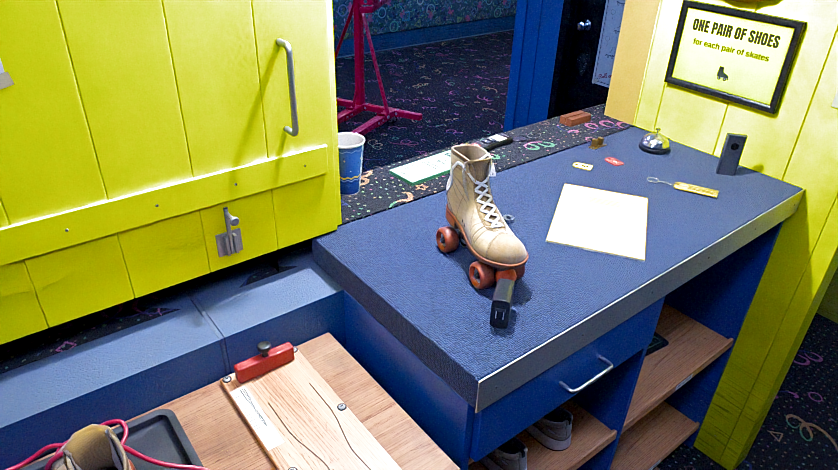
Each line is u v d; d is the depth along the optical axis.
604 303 1.105
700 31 1.641
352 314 1.235
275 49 1.030
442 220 1.354
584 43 3.474
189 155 1.018
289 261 1.321
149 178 0.991
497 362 0.964
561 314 1.074
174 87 0.952
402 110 4.647
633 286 1.154
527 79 3.800
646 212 1.401
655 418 2.058
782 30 1.475
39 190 0.893
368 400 1.098
